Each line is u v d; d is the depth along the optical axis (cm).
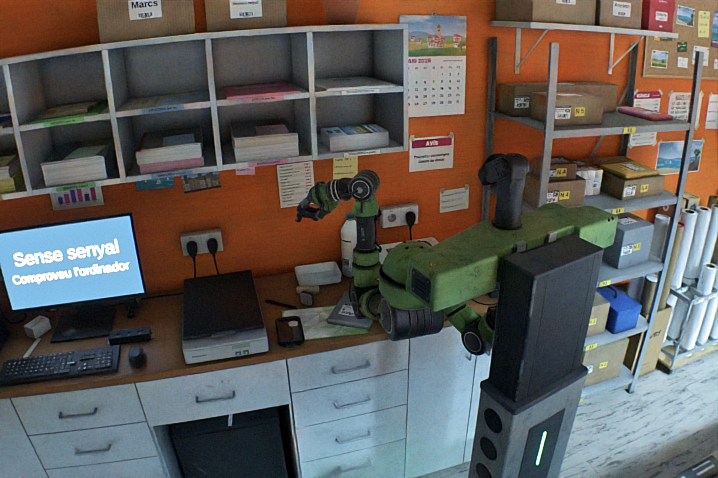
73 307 192.4
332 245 223.3
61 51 134.6
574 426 243.0
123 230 173.5
